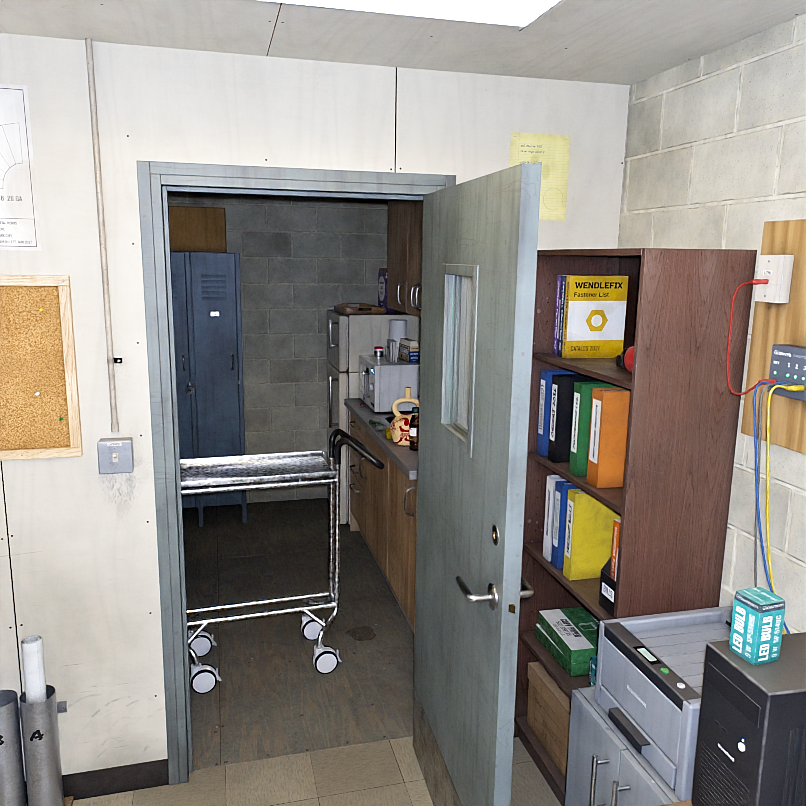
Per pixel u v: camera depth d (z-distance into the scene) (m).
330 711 2.948
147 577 2.382
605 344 2.418
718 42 1.980
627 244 2.517
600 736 1.847
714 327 1.931
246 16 1.812
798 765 1.261
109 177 2.128
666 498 1.998
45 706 2.283
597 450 2.159
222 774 2.588
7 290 2.106
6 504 2.231
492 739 1.822
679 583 2.064
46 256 2.127
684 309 1.898
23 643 2.250
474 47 2.045
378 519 3.979
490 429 1.770
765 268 1.817
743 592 1.324
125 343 2.226
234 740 2.768
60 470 2.251
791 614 1.853
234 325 4.681
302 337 5.258
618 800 1.775
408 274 4.108
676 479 1.994
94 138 2.073
